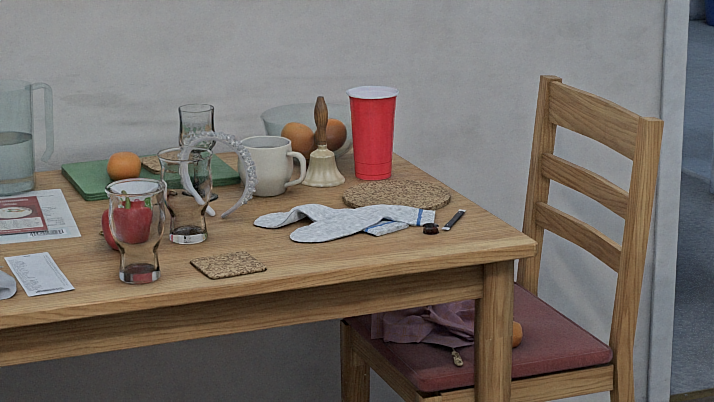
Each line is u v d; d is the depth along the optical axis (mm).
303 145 3033
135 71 3088
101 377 3230
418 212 2745
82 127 3080
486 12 3322
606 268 3596
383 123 2937
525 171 3456
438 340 2916
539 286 3546
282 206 2817
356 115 2941
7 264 2528
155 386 3278
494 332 2659
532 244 2605
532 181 3201
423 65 3303
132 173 2907
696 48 7876
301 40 3193
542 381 2875
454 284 2625
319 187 2929
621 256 2889
